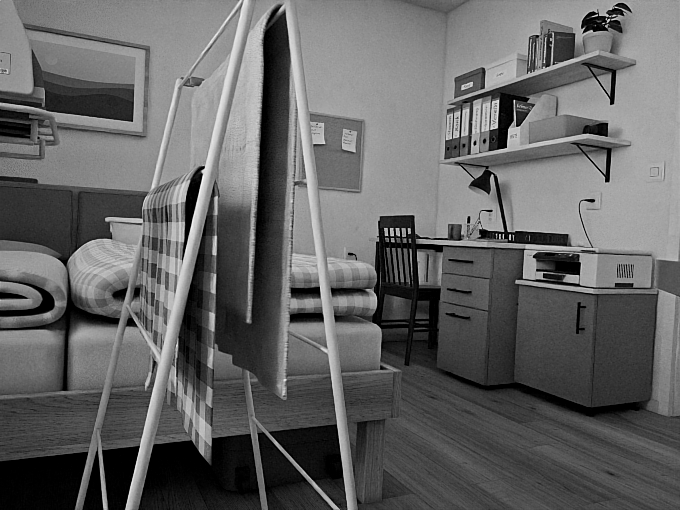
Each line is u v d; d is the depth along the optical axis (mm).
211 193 678
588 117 2914
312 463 1637
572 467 1838
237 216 845
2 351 1136
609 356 2408
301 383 1388
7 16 642
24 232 2893
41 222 2927
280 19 788
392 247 3788
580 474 1784
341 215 3788
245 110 821
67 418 1164
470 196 3771
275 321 806
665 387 2477
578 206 2954
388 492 1591
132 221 2255
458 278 2940
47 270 1389
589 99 2912
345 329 1478
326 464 1657
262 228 900
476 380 2783
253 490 1564
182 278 663
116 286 1243
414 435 2071
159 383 656
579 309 2375
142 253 1112
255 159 750
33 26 2942
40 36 2967
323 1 3661
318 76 3670
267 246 833
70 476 1596
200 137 1077
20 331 1172
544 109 3047
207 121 1055
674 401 2469
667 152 2516
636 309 2468
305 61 3627
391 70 3902
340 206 3781
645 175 2610
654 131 2576
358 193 3835
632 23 2697
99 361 1216
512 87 3155
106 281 1231
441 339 3059
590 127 2649
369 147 3856
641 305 2481
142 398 1227
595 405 2384
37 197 2917
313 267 1482
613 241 2755
